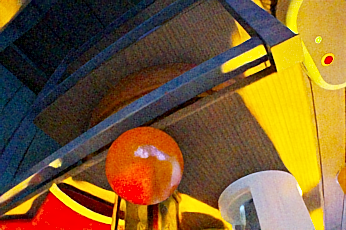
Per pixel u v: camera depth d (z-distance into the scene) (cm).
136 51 52.0
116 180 20.6
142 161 19.7
